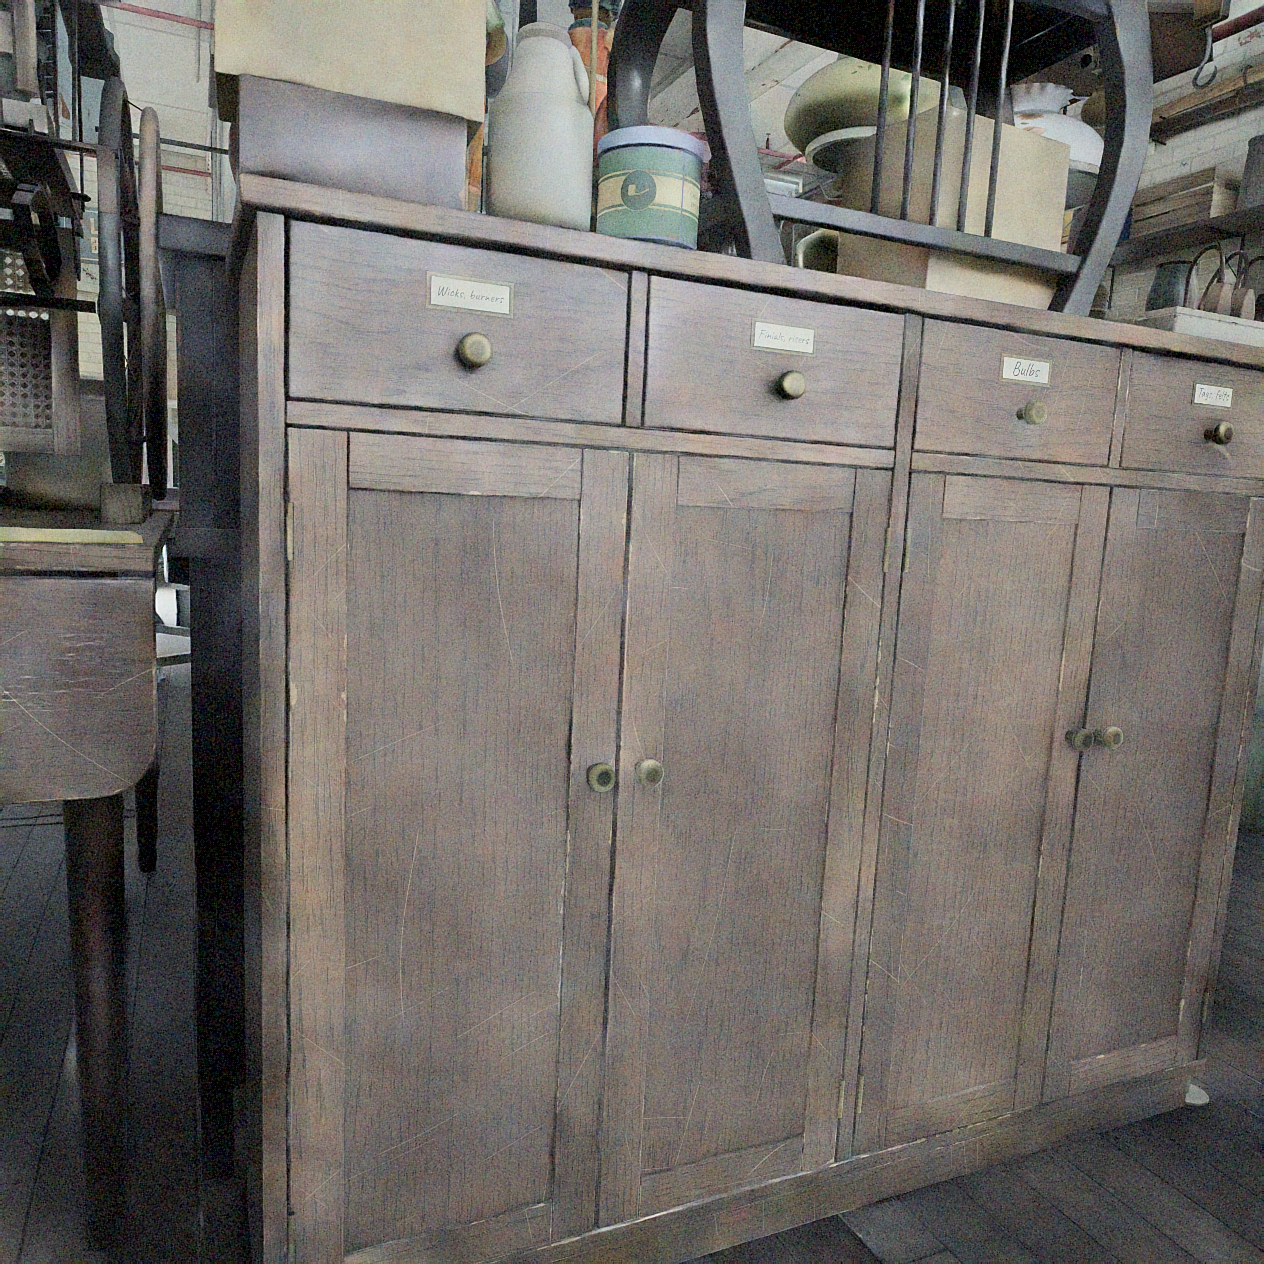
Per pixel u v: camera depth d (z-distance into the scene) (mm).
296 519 756
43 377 1540
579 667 872
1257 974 1800
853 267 1120
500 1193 923
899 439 978
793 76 5820
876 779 1031
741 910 990
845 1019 1063
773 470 924
